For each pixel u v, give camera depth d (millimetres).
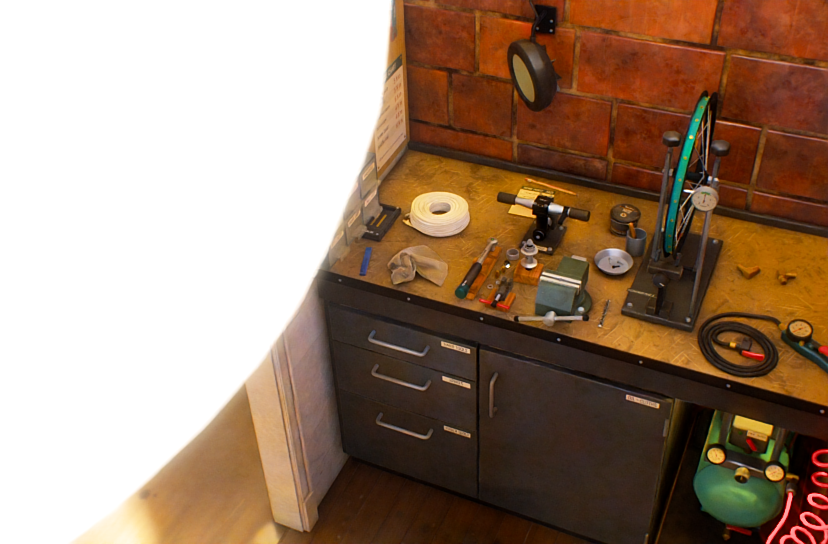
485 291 2696
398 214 2966
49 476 169
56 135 132
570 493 2936
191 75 149
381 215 2972
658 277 2429
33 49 120
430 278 2746
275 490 3141
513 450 2929
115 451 185
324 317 2989
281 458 3012
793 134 2681
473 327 2688
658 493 2812
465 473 3098
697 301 2595
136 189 150
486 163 3152
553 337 2570
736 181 2836
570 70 2849
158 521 3288
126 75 137
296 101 181
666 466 2854
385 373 2970
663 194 2542
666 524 3018
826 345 2479
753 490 2770
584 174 3042
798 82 2588
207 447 3522
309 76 184
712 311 2593
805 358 2448
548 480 2943
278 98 174
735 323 2542
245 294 192
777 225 2841
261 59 164
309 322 2901
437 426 3016
